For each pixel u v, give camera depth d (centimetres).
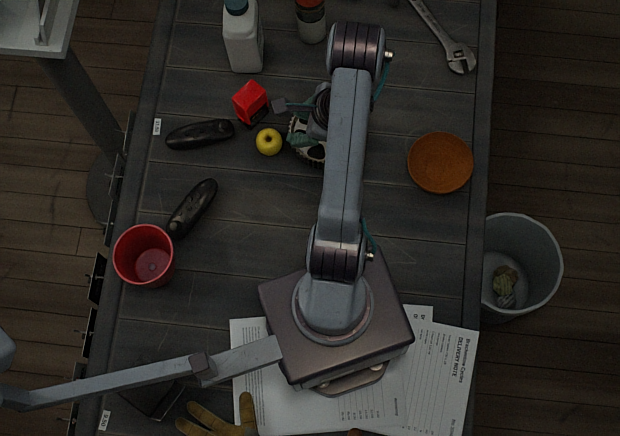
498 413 226.7
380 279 127.2
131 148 159.4
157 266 151.0
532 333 233.1
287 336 125.1
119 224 154.6
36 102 261.3
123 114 258.8
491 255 239.7
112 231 158.1
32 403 114.6
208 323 148.3
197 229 153.8
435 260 150.3
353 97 96.8
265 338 125.2
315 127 129.3
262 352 124.6
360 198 108.0
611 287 236.2
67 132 257.6
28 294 242.1
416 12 166.1
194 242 153.0
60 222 248.6
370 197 154.4
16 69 265.2
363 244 111.6
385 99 160.5
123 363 146.6
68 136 257.2
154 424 143.1
